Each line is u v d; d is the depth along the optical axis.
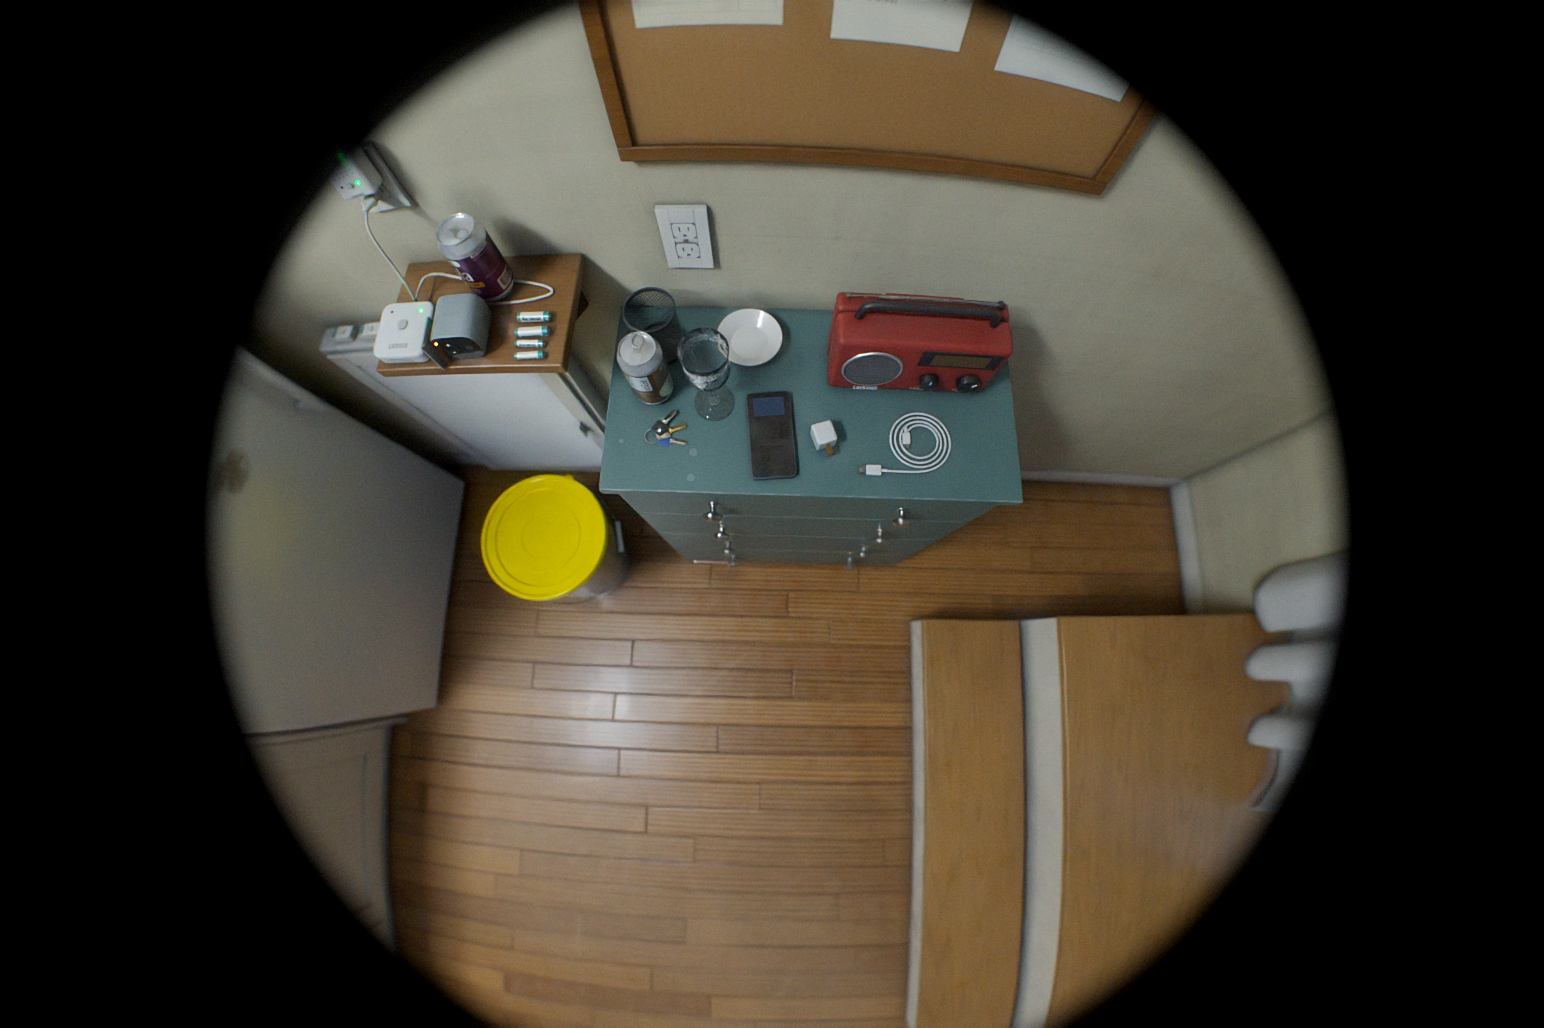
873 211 0.639
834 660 1.541
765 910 1.379
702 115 0.498
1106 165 0.512
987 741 1.311
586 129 0.518
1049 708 1.232
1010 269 0.730
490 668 1.511
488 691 1.496
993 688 1.341
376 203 0.548
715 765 1.468
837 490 0.780
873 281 0.777
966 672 1.349
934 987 1.166
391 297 0.793
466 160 0.542
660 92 0.469
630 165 0.571
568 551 1.222
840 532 1.089
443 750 1.452
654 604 1.566
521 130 0.510
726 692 1.514
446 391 1.027
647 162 0.567
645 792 1.446
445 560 1.495
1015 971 1.174
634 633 1.546
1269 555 1.263
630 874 1.393
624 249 0.715
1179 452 1.391
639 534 1.613
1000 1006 1.150
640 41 0.411
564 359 0.683
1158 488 1.688
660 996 1.313
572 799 1.435
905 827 1.439
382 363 0.673
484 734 1.468
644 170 0.579
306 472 0.957
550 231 0.674
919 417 0.806
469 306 0.634
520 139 0.523
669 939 1.354
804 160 0.548
